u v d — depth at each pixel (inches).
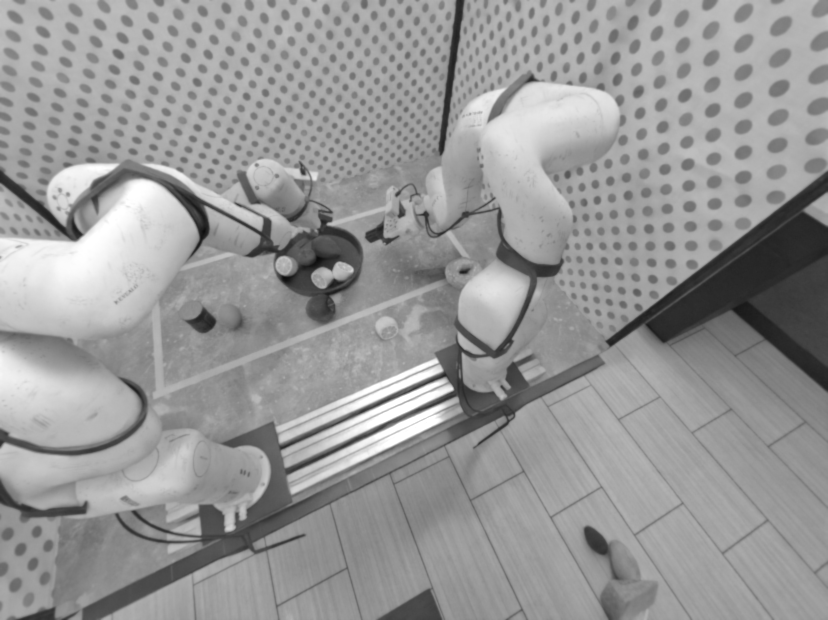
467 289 18.30
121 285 10.63
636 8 22.77
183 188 12.73
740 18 18.45
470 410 29.86
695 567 50.92
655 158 24.98
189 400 31.98
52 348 11.84
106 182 11.46
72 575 24.74
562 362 34.43
